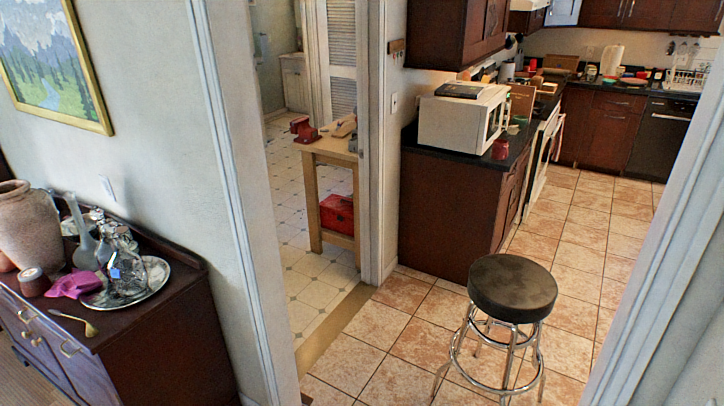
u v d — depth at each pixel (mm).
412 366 2162
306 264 2943
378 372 2131
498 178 2257
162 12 1077
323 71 3946
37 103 1684
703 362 683
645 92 3637
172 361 1507
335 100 4046
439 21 2075
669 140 3730
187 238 1545
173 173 1396
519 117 2726
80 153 1709
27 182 1399
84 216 1737
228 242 1406
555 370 2125
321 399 1997
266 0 5386
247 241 1330
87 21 1271
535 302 1499
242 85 1144
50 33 1389
